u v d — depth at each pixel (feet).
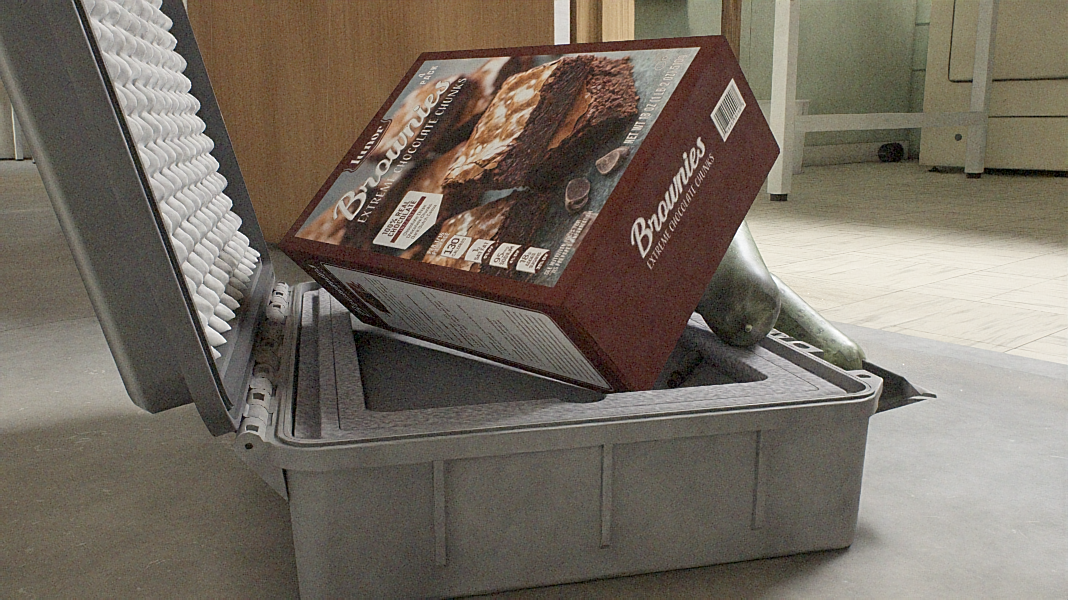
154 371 1.314
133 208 1.230
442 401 1.758
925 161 11.250
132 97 1.589
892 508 1.816
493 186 1.829
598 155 1.707
